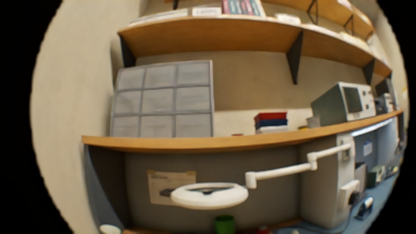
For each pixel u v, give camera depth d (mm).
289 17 686
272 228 514
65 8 150
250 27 654
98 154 420
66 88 308
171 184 603
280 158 660
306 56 881
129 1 667
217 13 653
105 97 587
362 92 482
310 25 649
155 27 601
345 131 419
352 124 417
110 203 409
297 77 827
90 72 455
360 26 954
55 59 216
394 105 552
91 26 392
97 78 513
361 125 418
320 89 817
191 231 542
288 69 838
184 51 801
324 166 464
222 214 578
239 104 761
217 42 753
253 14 676
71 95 341
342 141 400
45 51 133
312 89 812
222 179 625
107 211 367
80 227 177
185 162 638
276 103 773
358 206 343
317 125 454
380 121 460
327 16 1027
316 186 493
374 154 669
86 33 371
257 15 676
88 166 346
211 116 561
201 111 539
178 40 711
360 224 185
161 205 572
